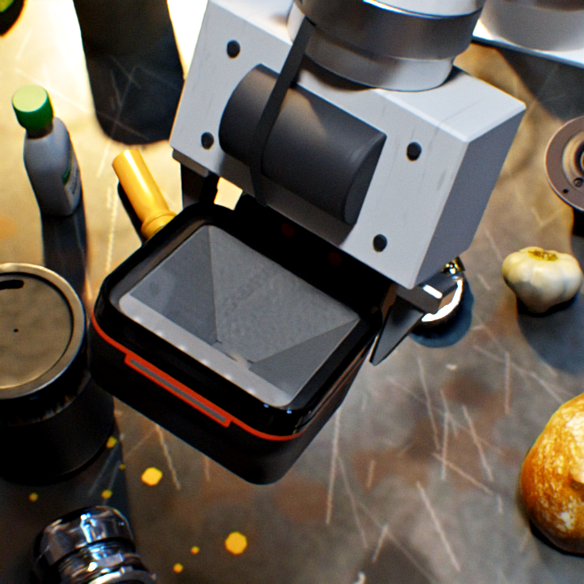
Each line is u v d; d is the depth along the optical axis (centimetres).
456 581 90.3
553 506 88.2
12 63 111.7
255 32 64.1
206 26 65.4
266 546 92.0
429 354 98.0
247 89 63.7
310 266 70.4
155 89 109.8
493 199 103.6
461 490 93.2
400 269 64.3
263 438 63.7
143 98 109.5
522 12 106.3
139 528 93.0
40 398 85.4
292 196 66.0
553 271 95.9
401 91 62.4
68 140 101.7
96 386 90.2
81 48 112.1
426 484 93.5
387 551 91.5
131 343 64.3
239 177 67.2
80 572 85.4
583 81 108.2
